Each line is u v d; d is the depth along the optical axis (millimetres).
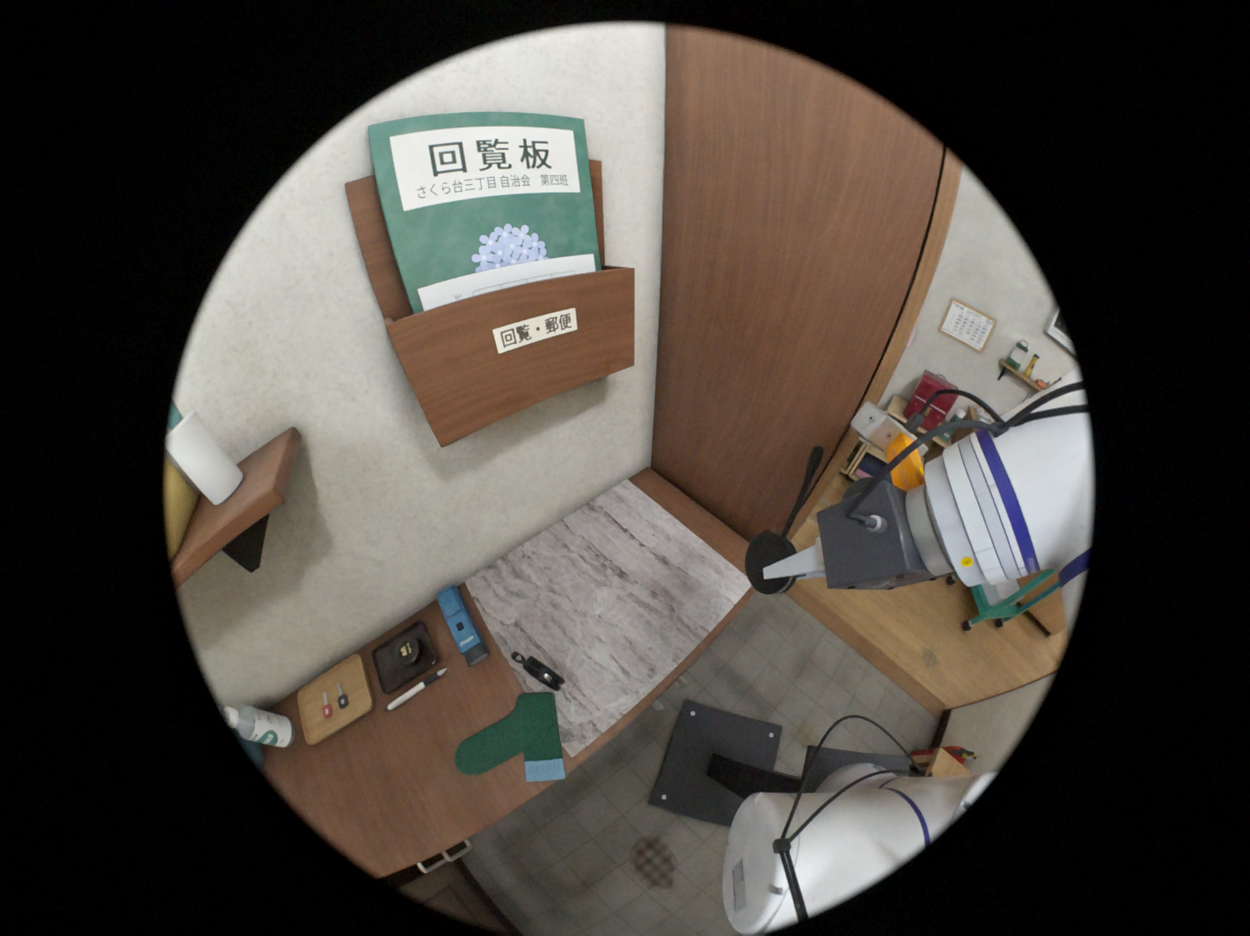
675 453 689
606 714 394
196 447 103
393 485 353
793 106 158
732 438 532
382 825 217
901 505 159
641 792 872
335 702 340
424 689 396
